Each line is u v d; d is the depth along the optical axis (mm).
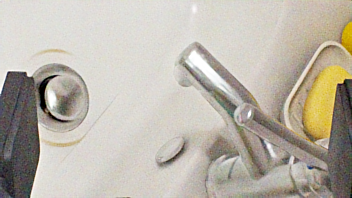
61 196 852
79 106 870
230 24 936
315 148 673
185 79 709
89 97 893
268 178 730
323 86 852
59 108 857
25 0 872
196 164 793
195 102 883
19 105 251
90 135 884
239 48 901
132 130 900
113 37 920
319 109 842
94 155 879
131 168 855
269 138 648
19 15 866
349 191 240
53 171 857
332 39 910
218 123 817
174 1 962
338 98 261
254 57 868
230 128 716
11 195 242
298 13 890
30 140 263
